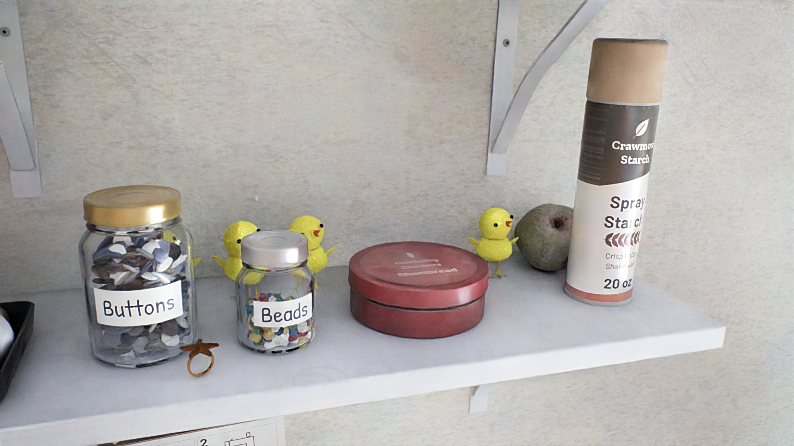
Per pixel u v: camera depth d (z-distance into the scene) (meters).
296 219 0.604
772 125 0.828
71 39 0.557
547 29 0.693
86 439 0.423
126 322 0.464
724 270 0.875
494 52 0.680
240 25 0.596
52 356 0.492
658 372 0.891
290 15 0.607
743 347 0.930
